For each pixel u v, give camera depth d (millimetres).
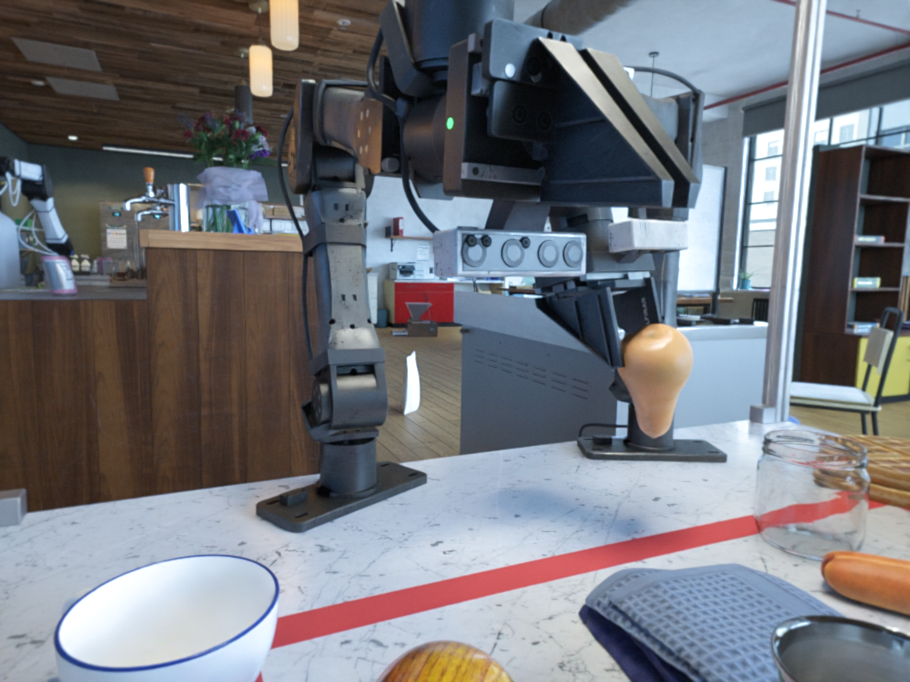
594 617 423
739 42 5935
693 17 5364
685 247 550
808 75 957
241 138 2231
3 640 405
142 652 362
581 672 378
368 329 626
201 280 1637
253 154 2421
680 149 733
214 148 2354
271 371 1739
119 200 8492
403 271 9914
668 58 6374
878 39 5881
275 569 497
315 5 3567
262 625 319
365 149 436
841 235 4524
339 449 618
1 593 461
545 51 279
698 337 1635
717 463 793
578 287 553
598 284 561
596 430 1641
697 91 719
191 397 1658
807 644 276
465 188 289
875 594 454
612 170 258
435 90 382
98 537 553
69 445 1554
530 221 326
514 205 314
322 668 377
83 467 1572
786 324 1000
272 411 1752
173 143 7727
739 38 5836
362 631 415
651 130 256
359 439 637
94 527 573
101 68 4830
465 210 10674
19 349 1489
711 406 1686
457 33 344
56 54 4543
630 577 430
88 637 338
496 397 2186
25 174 2254
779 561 529
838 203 4539
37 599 453
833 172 4569
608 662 388
